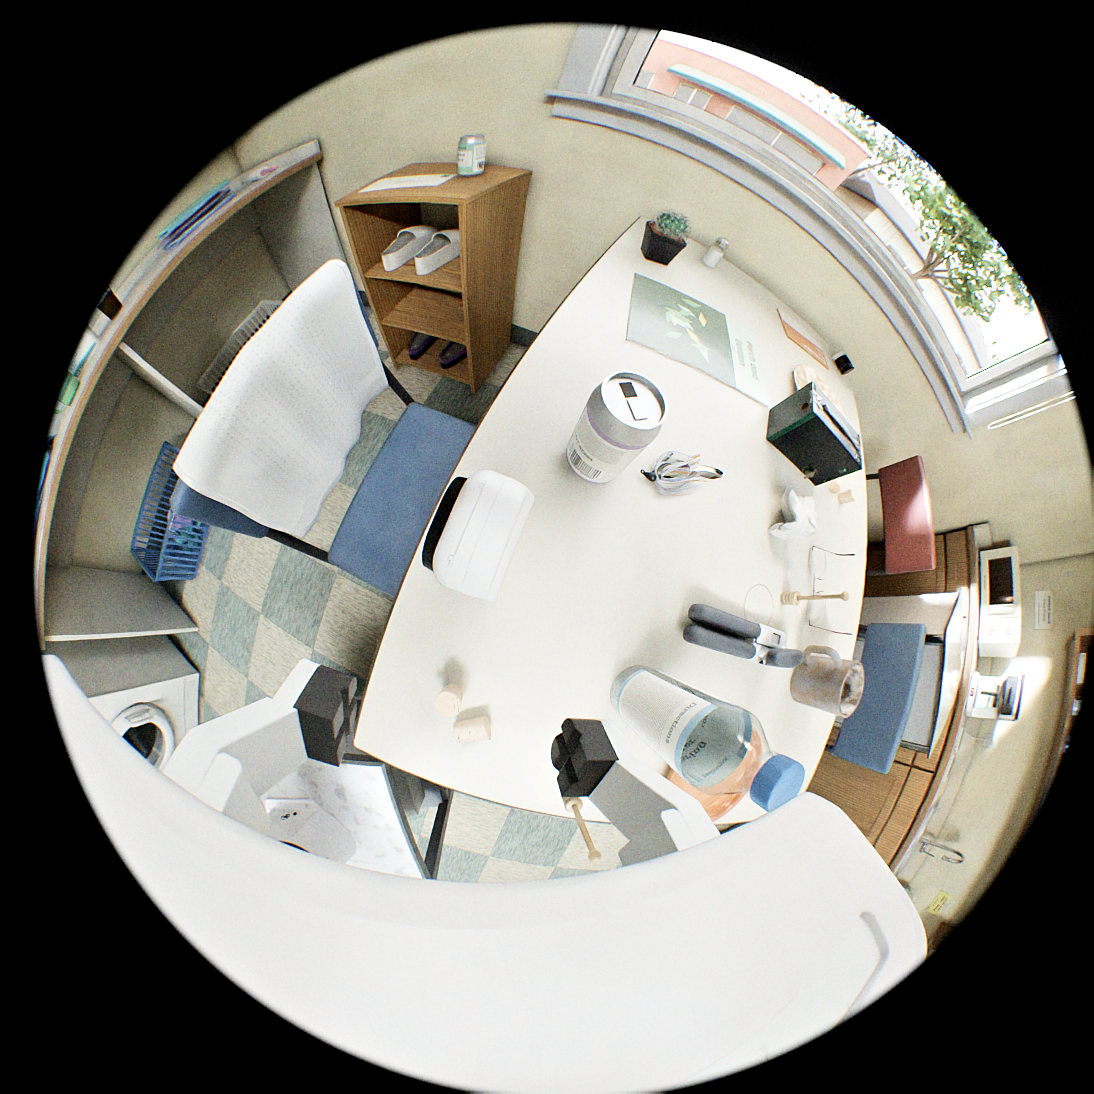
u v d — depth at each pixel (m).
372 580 0.507
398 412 0.997
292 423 0.279
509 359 1.114
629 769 0.063
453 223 0.572
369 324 0.325
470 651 0.282
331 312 0.237
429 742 0.261
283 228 0.394
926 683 0.421
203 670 0.673
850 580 0.421
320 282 0.189
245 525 0.268
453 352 0.969
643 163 0.302
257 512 0.277
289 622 0.832
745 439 0.386
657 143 0.232
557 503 0.315
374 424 0.973
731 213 0.357
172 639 0.621
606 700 0.304
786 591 0.374
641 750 0.306
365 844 0.345
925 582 0.851
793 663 0.295
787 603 0.361
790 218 0.287
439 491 0.550
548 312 0.922
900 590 1.002
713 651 0.337
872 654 0.523
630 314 0.365
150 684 0.346
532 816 0.942
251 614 0.788
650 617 0.324
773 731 0.350
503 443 0.310
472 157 0.261
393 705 0.258
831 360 0.525
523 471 0.311
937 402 0.408
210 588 0.733
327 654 0.859
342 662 0.869
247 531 0.276
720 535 0.355
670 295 0.393
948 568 0.717
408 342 0.966
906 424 0.575
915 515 0.520
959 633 0.435
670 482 0.336
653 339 0.367
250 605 0.790
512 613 0.294
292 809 0.309
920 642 0.392
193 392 0.569
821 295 0.436
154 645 0.481
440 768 0.260
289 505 0.334
